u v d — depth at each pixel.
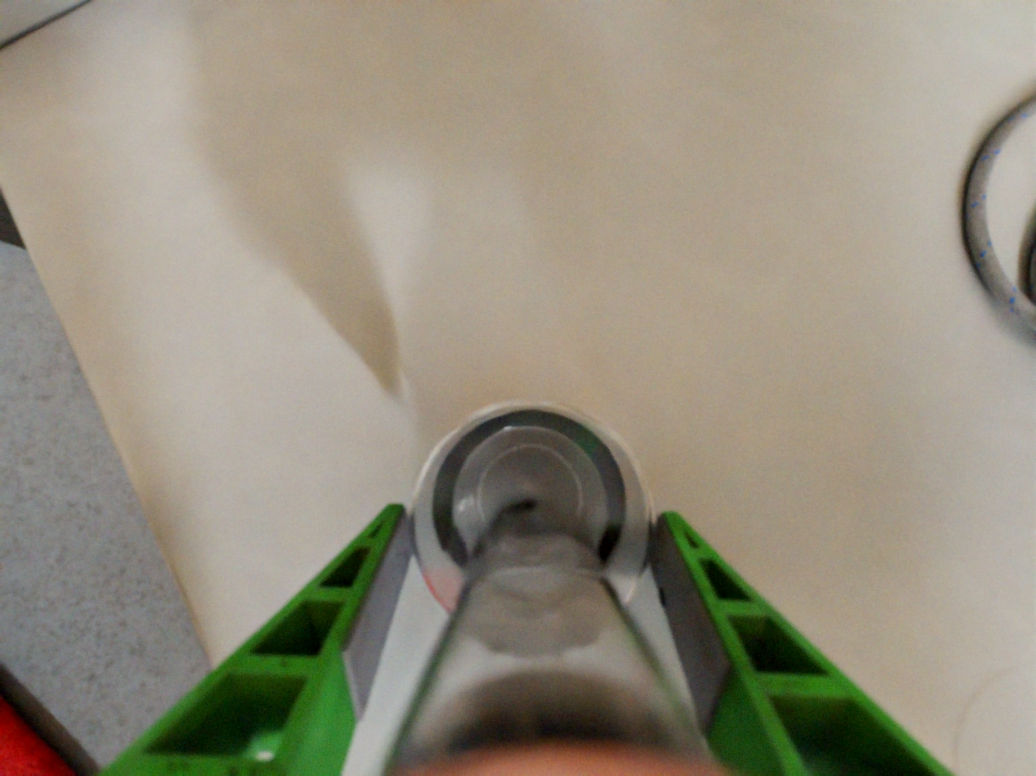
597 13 0.165
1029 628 0.138
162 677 0.182
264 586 0.146
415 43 0.166
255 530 0.148
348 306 0.155
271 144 0.163
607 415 0.149
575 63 0.163
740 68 0.161
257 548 0.147
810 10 0.163
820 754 0.073
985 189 0.149
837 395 0.148
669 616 0.099
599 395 0.150
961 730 0.136
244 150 0.163
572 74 0.163
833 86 0.159
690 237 0.155
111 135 0.165
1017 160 0.155
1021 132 0.156
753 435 0.147
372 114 0.163
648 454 0.147
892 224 0.153
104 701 0.182
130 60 0.168
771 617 0.080
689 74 0.161
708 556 0.094
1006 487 0.143
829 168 0.156
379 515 0.106
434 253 0.157
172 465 0.151
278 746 0.059
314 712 0.064
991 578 0.140
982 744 0.135
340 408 0.152
